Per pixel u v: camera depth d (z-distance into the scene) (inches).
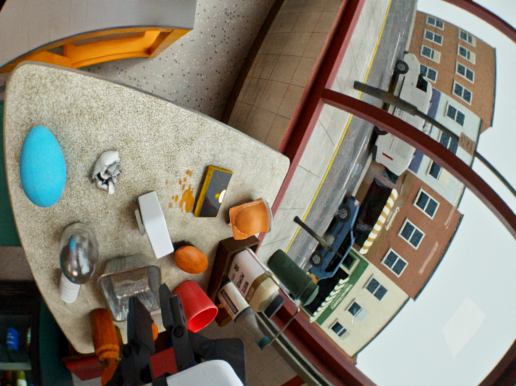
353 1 19.57
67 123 3.61
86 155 4.93
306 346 24.65
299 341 25.21
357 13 20.40
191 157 9.78
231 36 29.72
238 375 2.86
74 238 4.43
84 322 6.91
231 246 15.95
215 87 34.50
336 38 23.02
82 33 3.56
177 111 7.72
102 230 6.90
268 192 18.32
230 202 14.56
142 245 9.61
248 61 34.70
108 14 4.15
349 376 18.91
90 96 4.04
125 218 7.93
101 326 7.05
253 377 29.79
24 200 2.43
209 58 29.60
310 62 24.39
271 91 29.79
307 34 24.54
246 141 12.51
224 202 14.00
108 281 7.66
